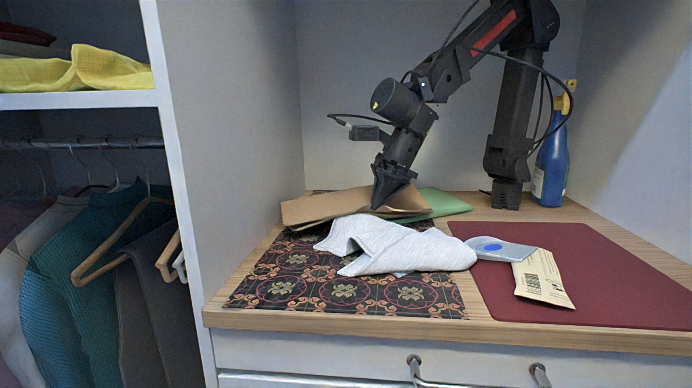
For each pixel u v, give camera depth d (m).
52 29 0.919
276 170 0.704
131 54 0.911
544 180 0.746
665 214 0.539
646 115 0.580
